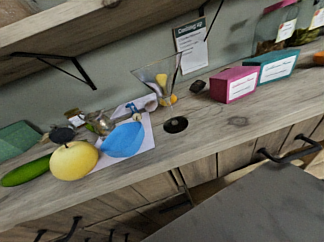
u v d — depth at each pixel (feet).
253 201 0.649
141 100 1.756
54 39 0.870
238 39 1.826
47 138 1.563
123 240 1.456
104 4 0.702
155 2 0.904
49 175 0.876
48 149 1.353
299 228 0.520
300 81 0.838
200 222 0.648
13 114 1.788
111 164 0.744
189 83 1.758
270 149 0.872
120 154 0.661
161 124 0.974
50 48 0.996
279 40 1.414
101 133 0.985
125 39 1.540
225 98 0.882
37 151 1.416
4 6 0.752
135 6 0.848
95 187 0.638
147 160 0.670
